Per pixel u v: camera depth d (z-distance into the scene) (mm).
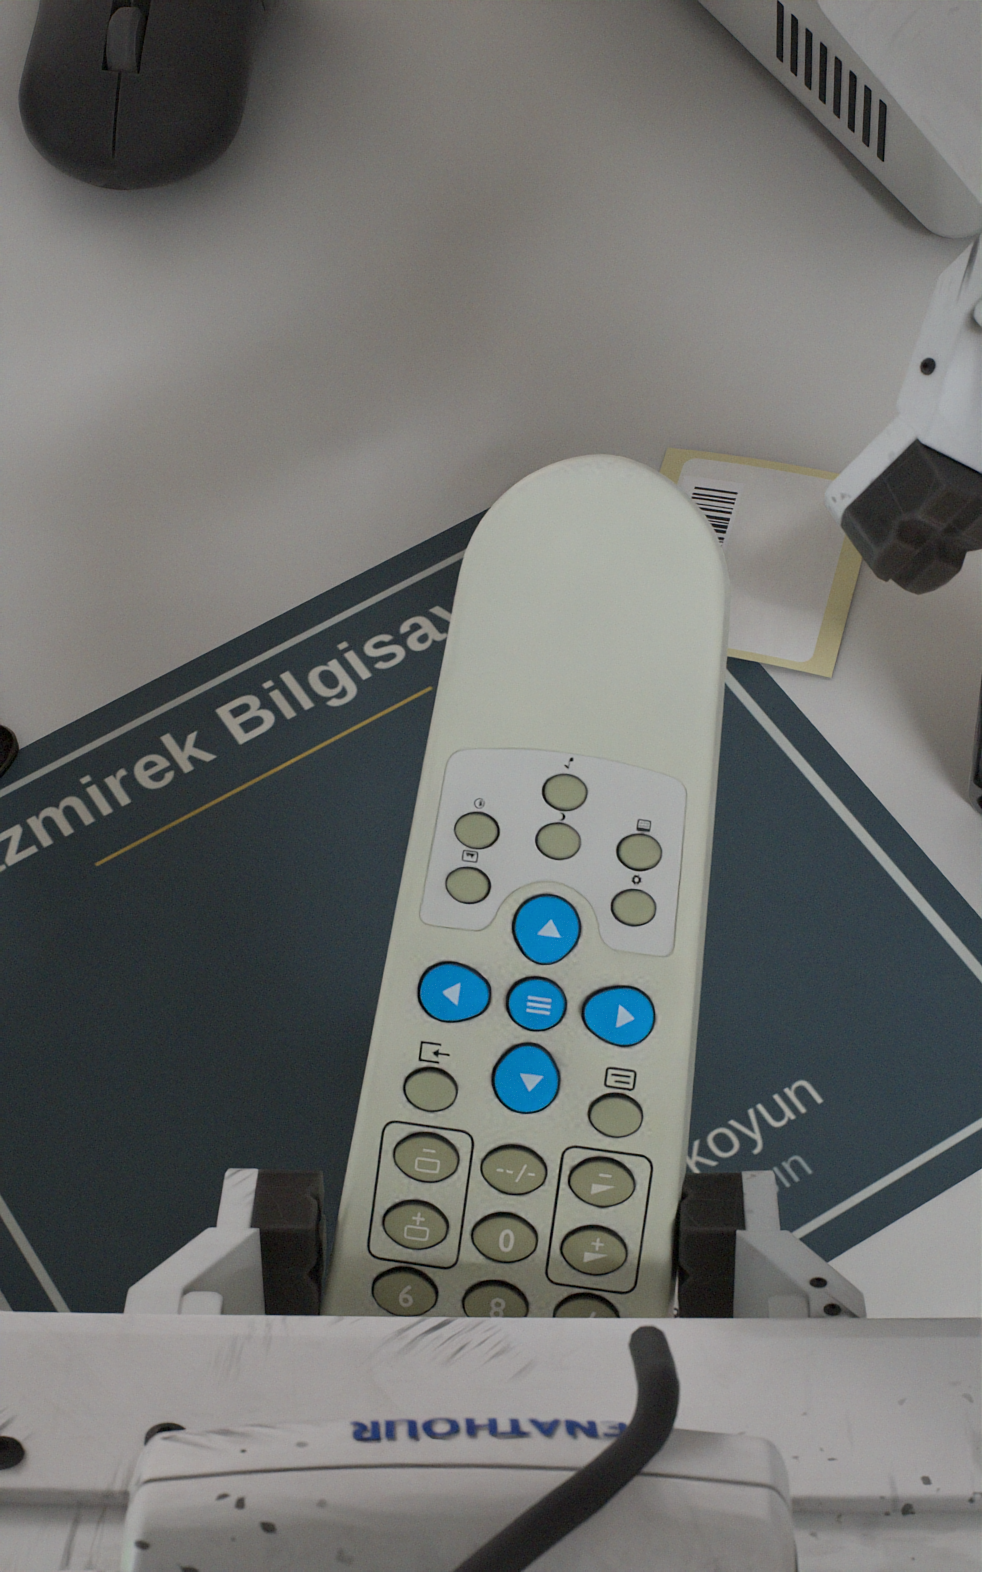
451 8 755
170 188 724
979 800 602
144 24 712
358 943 597
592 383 678
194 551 658
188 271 707
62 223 720
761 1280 436
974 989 582
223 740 628
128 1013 592
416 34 750
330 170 723
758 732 620
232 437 676
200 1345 404
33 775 626
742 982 586
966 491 412
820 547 645
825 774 612
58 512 667
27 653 645
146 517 664
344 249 708
